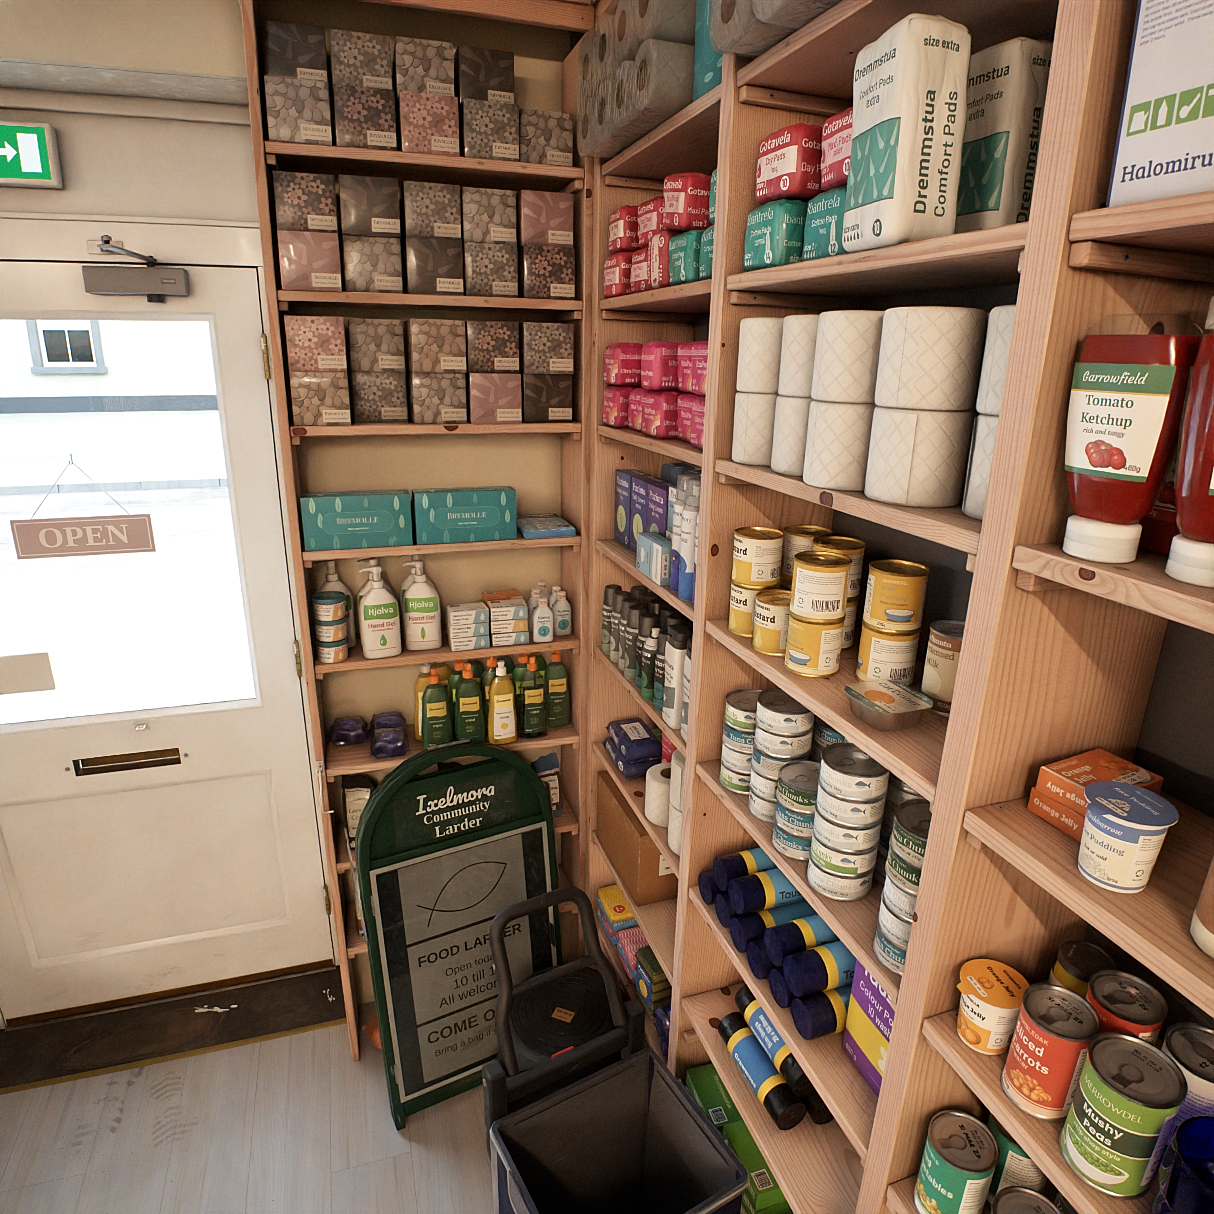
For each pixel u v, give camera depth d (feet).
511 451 6.201
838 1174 3.803
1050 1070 2.238
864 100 2.519
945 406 2.540
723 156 3.482
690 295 3.983
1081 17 1.777
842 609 3.338
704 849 4.594
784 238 3.211
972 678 2.319
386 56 4.739
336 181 5.246
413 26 5.110
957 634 3.002
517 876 6.340
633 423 5.121
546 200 5.208
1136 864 1.978
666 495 4.868
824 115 3.514
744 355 3.518
